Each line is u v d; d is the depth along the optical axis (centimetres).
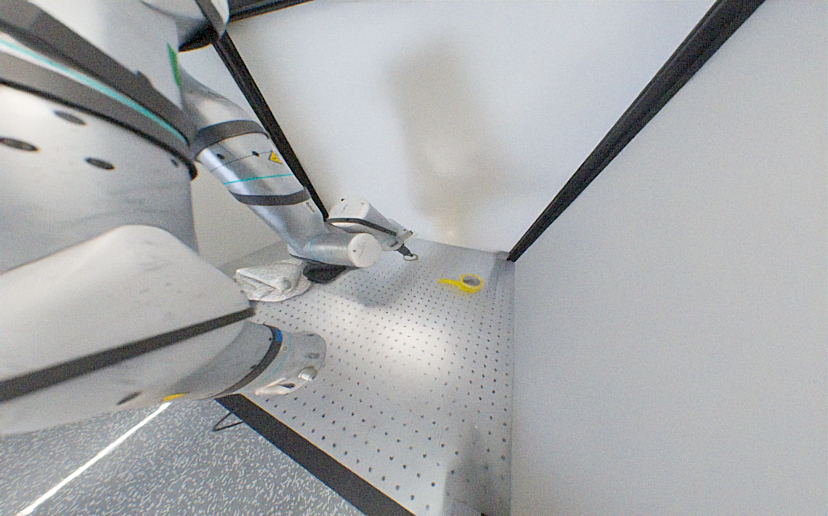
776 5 18.2
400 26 32.3
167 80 12.6
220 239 59.7
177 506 60.2
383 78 39.2
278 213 27.2
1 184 7.4
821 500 7.8
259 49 43.1
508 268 64.8
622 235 24.5
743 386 10.8
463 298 52.4
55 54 8.5
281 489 63.4
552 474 19.6
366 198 72.8
